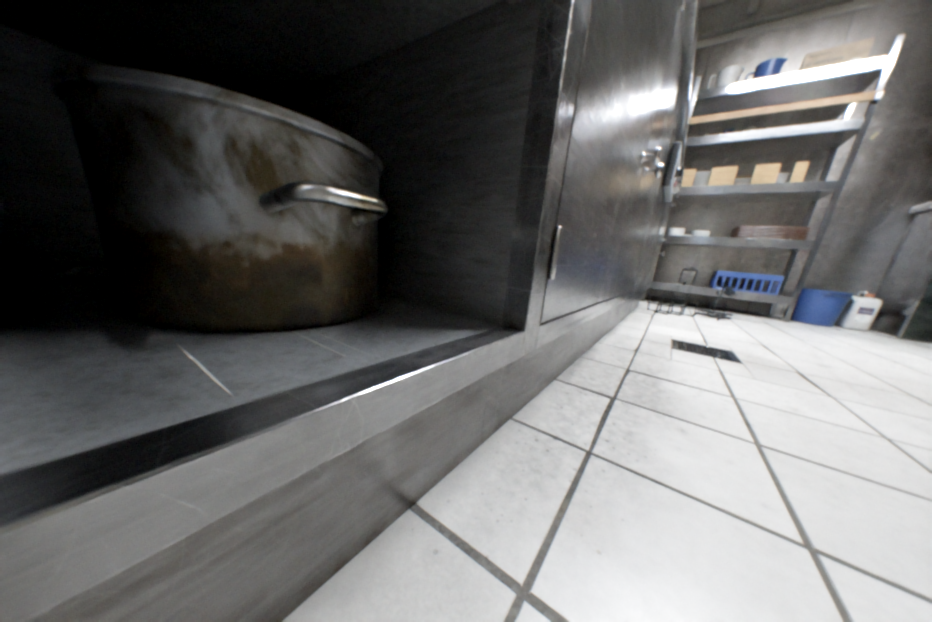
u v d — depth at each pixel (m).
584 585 0.233
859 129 1.808
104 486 0.079
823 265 2.266
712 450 0.435
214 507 0.100
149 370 0.143
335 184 0.220
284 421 0.115
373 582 0.220
